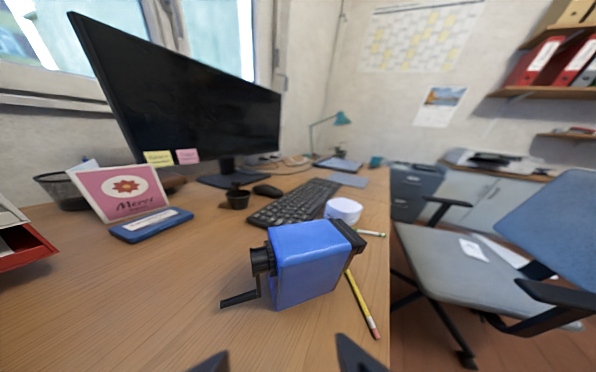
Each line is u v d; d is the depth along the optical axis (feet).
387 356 0.567
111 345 0.521
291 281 0.556
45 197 1.462
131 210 1.133
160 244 0.938
